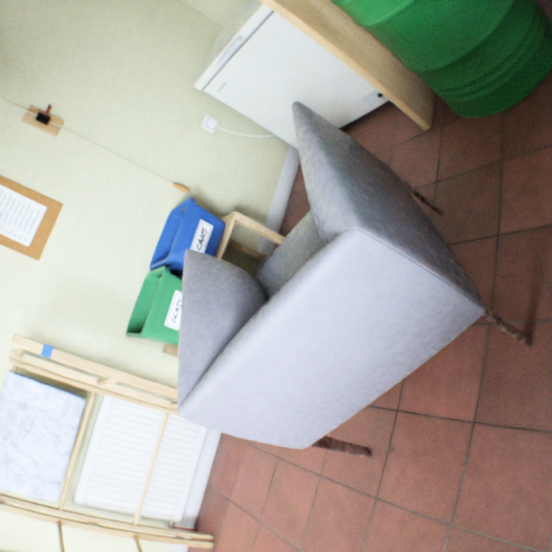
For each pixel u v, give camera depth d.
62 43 2.018
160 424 2.024
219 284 1.341
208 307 1.260
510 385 1.073
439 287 0.828
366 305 0.830
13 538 1.631
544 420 0.949
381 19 1.264
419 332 0.909
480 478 1.030
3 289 1.784
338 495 1.425
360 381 1.009
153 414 2.012
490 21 1.175
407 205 1.070
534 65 1.284
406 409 1.345
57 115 1.988
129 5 2.248
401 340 0.919
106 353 2.019
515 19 1.180
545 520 0.830
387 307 0.841
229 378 0.952
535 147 1.270
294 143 2.670
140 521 1.987
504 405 1.064
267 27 1.823
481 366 1.176
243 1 2.360
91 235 2.040
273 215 2.626
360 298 0.817
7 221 1.814
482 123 1.520
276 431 1.128
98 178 2.084
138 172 2.205
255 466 1.900
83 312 1.981
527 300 1.125
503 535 0.900
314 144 0.993
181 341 1.215
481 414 1.113
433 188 1.635
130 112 2.208
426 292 0.830
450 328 0.920
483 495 1.000
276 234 2.145
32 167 1.904
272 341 0.880
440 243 1.015
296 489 1.614
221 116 2.519
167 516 1.973
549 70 1.297
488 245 1.315
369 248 0.747
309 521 1.481
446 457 1.148
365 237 0.735
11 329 1.785
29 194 1.882
